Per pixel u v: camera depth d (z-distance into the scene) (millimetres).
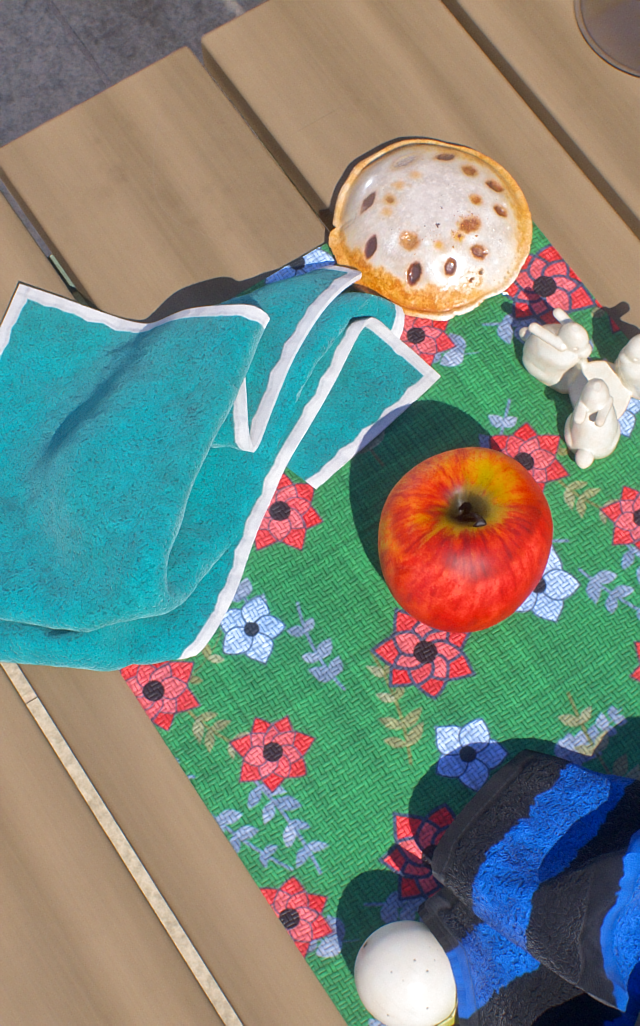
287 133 944
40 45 1858
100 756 832
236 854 815
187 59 962
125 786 827
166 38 1857
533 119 944
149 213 930
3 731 837
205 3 1871
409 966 754
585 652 841
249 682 840
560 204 926
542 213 925
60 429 875
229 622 850
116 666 838
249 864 811
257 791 822
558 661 840
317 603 853
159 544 822
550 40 961
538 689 836
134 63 1848
